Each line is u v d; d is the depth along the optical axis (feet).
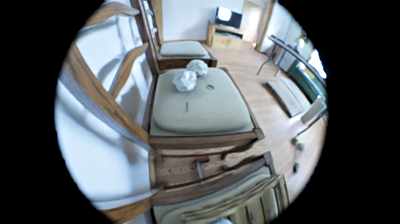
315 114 2.012
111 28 0.633
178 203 0.549
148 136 0.862
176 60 1.886
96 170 0.434
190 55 1.938
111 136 0.783
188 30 6.292
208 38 6.605
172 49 1.975
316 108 1.937
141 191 1.041
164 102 1.016
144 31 0.916
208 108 1.000
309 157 1.750
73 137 0.302
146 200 0.474
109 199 0.407
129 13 0.496
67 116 0.272
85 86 0.234
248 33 10.643
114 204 0.231
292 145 2.218
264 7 6.356
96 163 0.465
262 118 2.901
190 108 0.986
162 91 1.121
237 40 6.170
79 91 0.218
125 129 0.523
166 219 0.400
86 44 0.361
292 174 1.579
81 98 0.248
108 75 0.783
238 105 1.056
